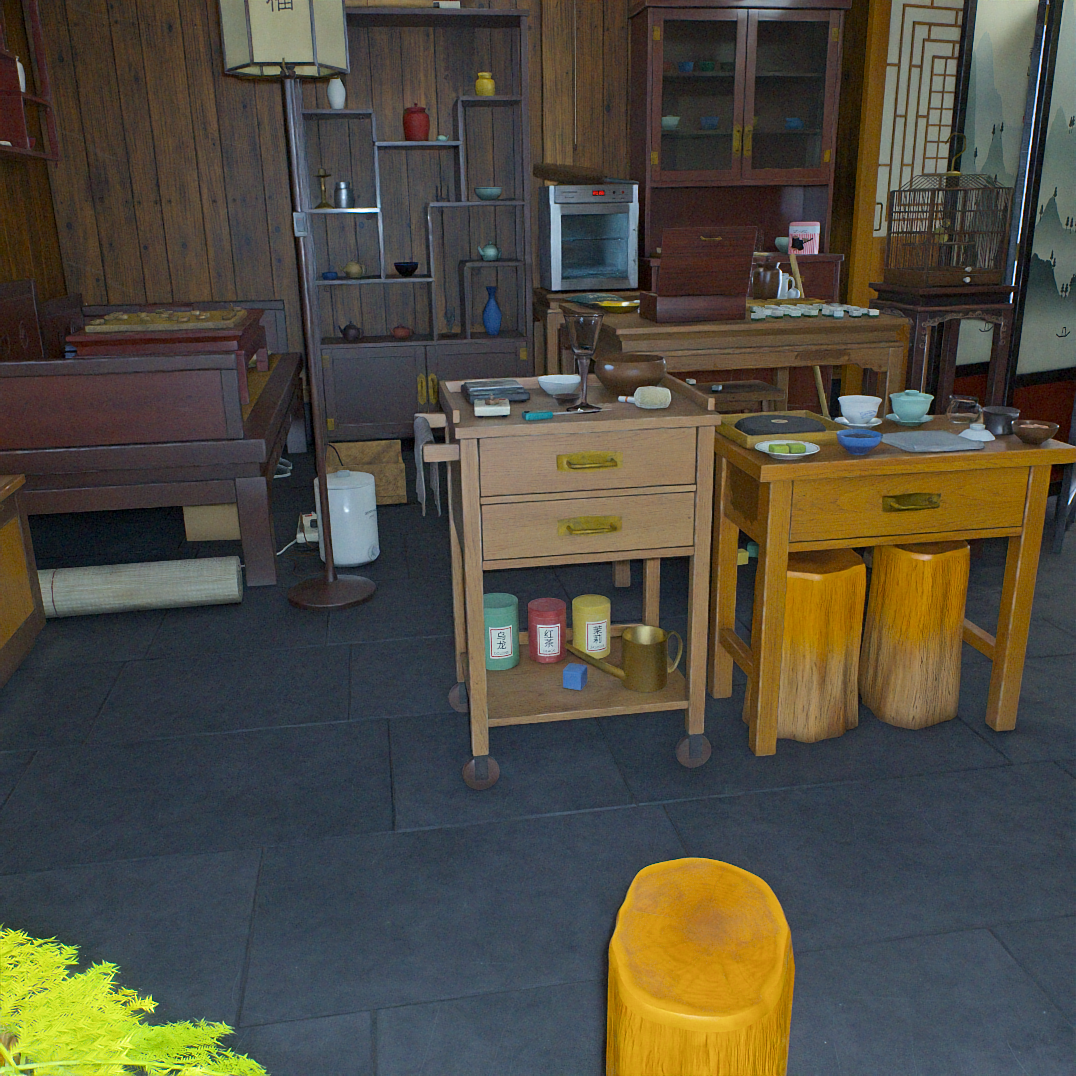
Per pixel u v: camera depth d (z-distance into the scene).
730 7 4.406
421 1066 1.338
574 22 4.634
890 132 4.718
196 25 4.393
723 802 1.920
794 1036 1.375
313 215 4.700
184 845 1.821
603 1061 1.340
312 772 2.052
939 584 2.089
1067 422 3.463
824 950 1.533
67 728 2.248
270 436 3.112
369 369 4.633
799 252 4.758
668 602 2.906
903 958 1.513
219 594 2.884
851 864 1.732
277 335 4.742
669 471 1.834
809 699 2.102
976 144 3.254
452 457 1.779
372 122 4.323
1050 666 2.459
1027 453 1.938
